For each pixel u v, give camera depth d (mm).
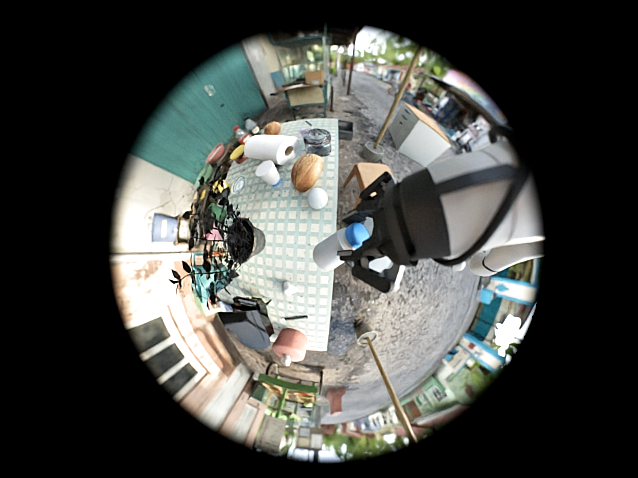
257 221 371
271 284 365
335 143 378
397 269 90
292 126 386
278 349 242
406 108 395
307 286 364
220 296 365
